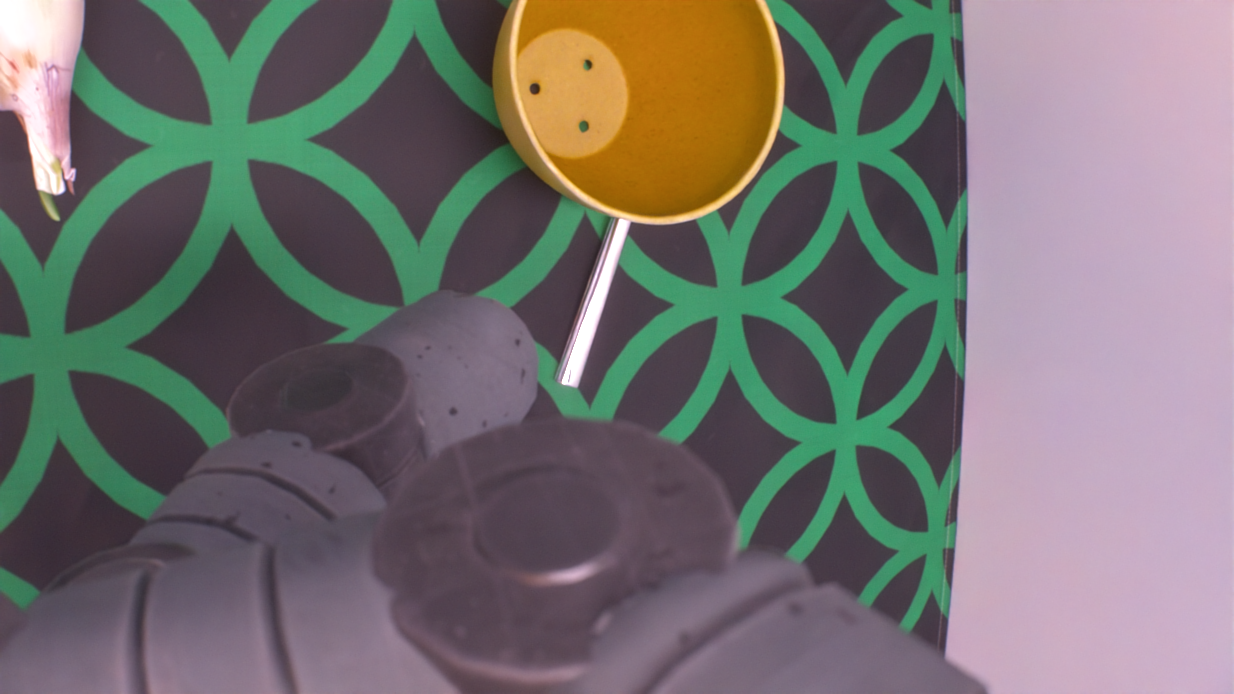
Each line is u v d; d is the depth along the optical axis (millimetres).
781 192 408
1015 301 441
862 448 447
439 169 338
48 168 250
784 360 419
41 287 277
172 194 295
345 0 314
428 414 155
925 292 456
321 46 312
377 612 64
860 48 421
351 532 73
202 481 131
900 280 447
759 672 57
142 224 291
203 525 121
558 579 66
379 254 331
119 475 296
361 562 69
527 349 174
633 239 377
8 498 278
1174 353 361
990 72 439
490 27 340
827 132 417
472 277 348
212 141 299
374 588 66
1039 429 433
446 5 331
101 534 294
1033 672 439
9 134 266
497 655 60
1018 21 418
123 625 63
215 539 119
